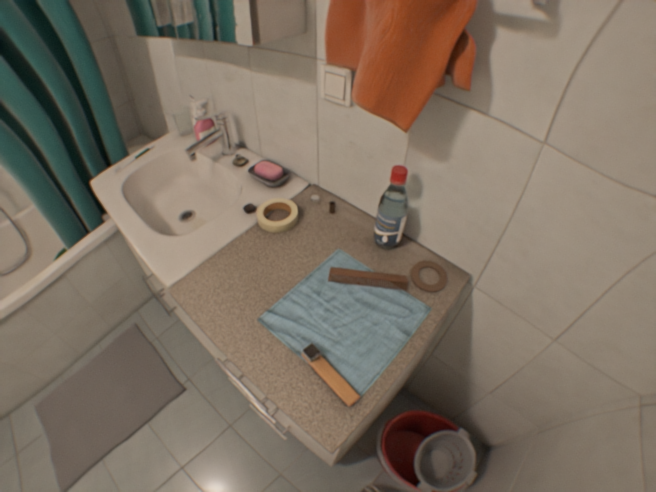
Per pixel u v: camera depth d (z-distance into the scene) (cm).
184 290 70.8
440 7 35.7
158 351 147.9
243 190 93.1
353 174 81.4
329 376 57.1
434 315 66.0
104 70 137.8
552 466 63.3
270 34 55.8
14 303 100.2
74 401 125.5
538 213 51.6
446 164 60.8
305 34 62.6
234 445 120.5
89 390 130.2
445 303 67.8
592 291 49.9
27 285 104.8
